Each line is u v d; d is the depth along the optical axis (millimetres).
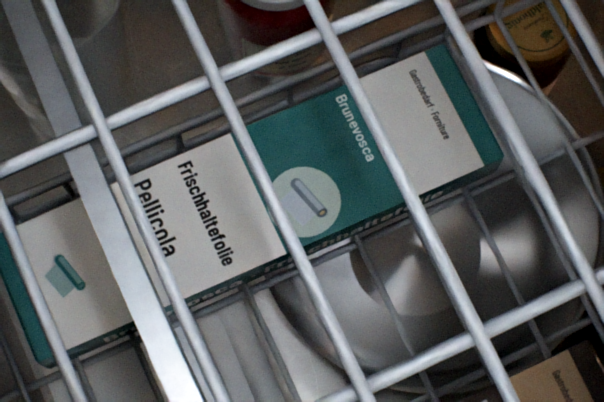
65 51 317
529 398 589
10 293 600
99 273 603
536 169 310
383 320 849
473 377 627
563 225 305
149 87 903
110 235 311
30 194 616
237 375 745
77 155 317
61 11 919
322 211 613
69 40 318
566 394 590
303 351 852
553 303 304
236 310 754
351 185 617
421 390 738
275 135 624
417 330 846
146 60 909
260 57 320
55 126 319
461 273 866
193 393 301
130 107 316
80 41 913
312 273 302
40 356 592
